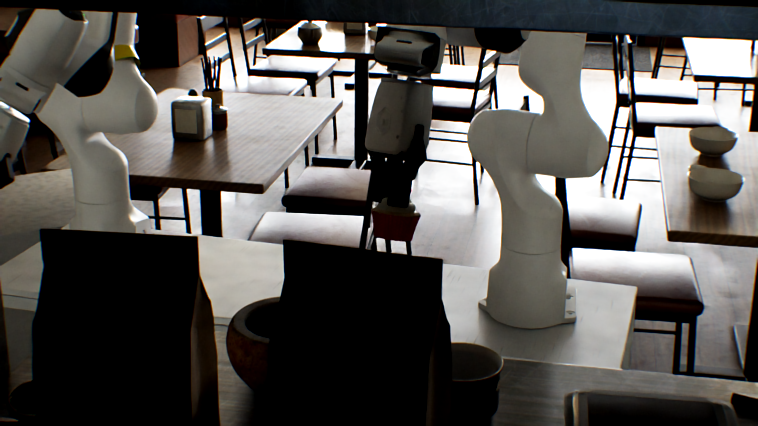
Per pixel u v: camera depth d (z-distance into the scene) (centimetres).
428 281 134.0
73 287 141.3
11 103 178.0
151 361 139.0
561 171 200.6
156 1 136.4
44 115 227.5
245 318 167.1
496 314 213.7
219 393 167.0
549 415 161.9
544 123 200.4
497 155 204.1
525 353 201.1
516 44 162.4
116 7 137.6
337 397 136.0
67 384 140.8
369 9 131.8
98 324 139.5
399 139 155.9
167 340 138.5
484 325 211.7
